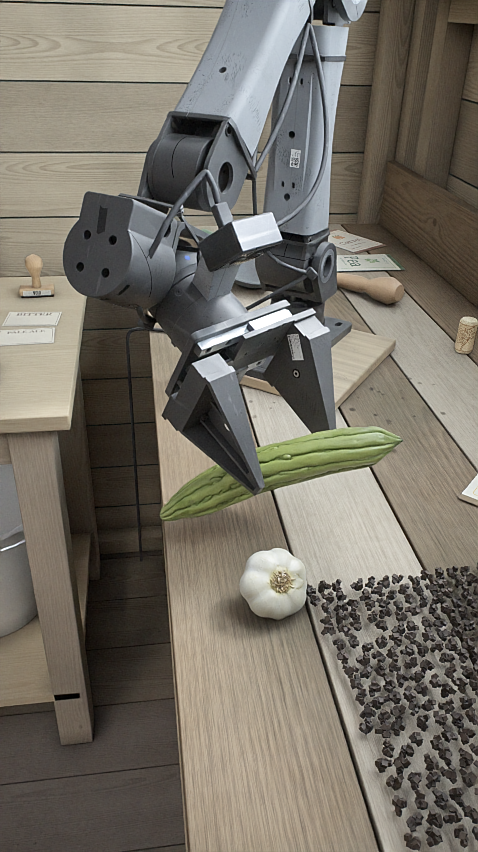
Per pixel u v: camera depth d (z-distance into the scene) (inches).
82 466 59.76
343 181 55.73
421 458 26.37
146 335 60.18
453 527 22.90
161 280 19.90
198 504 20.87
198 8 48.14
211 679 17.50
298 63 23.43
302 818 14.56
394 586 20.49
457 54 44.65
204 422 20.65
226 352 20.88
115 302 19.71
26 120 50.22
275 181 28.29
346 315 38.45
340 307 39.45
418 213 47.38
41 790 48.81
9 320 46.43
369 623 19.23
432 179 48.62
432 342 35.61
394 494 24.37
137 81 49.95
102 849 45.52
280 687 17.35
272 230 19.20
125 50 48.83
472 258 40.09
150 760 50.95
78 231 19.18
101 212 18.82
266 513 23.28
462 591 20.38
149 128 51.66
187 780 15.21
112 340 59.97
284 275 29.72
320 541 22.13
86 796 48.53
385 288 39.04
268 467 20.60
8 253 54.91
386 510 23.58
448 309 39.61
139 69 49.56
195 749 15.85
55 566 42.76
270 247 19.35
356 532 22.55
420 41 47.78
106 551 69.57
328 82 26.04
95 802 48.18
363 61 51.37
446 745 16.09
